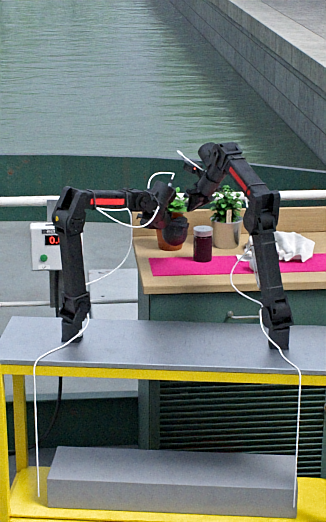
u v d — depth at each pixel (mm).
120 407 4106
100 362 3100
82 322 3377
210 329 3327
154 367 3091
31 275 5931
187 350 3179
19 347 3196
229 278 3442
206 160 3355
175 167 6644
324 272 3496
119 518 3285
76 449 3474
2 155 6717
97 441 4144
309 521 3273
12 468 3995
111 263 6118
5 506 3278
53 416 4094
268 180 6490
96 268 6039
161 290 3388
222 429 3584
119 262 6134
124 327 3340
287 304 3180
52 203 3809
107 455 3438
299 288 3426
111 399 4067
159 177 6691
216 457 3428
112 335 3282
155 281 3414
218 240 3706
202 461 3405
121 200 3212
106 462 3397
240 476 3320
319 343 3230
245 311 3452
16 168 6746
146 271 3500
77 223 3106
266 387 3554
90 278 5331
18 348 3190
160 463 3392
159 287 3384
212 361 3108
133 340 3247
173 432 3570
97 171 6732
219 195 3860
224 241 3698
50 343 3224
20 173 6757
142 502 3307
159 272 3482
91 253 6279
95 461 3403
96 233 6631
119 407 4106
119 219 6817
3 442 3207
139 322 3378
